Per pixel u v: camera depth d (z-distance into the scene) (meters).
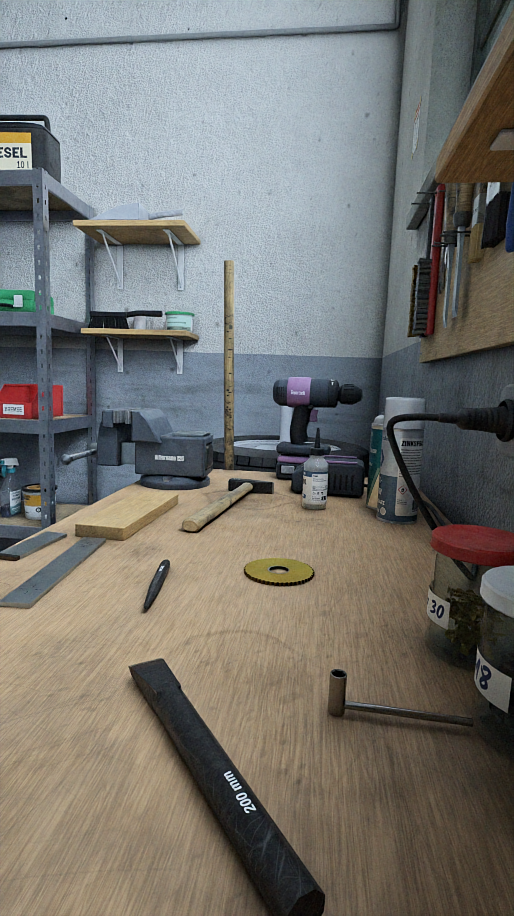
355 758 0.293
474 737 0.314
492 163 0.376
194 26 1.944
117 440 1.021
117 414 0.988
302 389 1.101
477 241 0.709
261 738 0.306
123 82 2.004
